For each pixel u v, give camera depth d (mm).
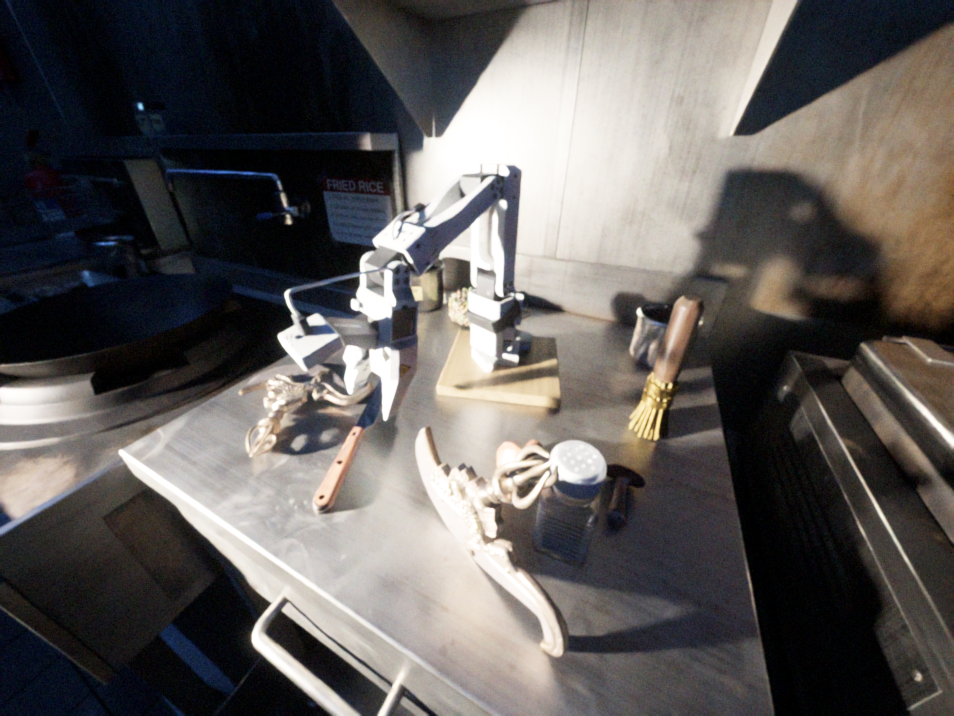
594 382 493
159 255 1154
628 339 598
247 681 694
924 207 436
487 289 429
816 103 439
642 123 525
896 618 247
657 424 391
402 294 310
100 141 1226
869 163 441
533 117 587
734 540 299
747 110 469
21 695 802
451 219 324
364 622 250
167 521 472
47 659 857
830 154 452
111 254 960
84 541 397
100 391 507
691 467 365
